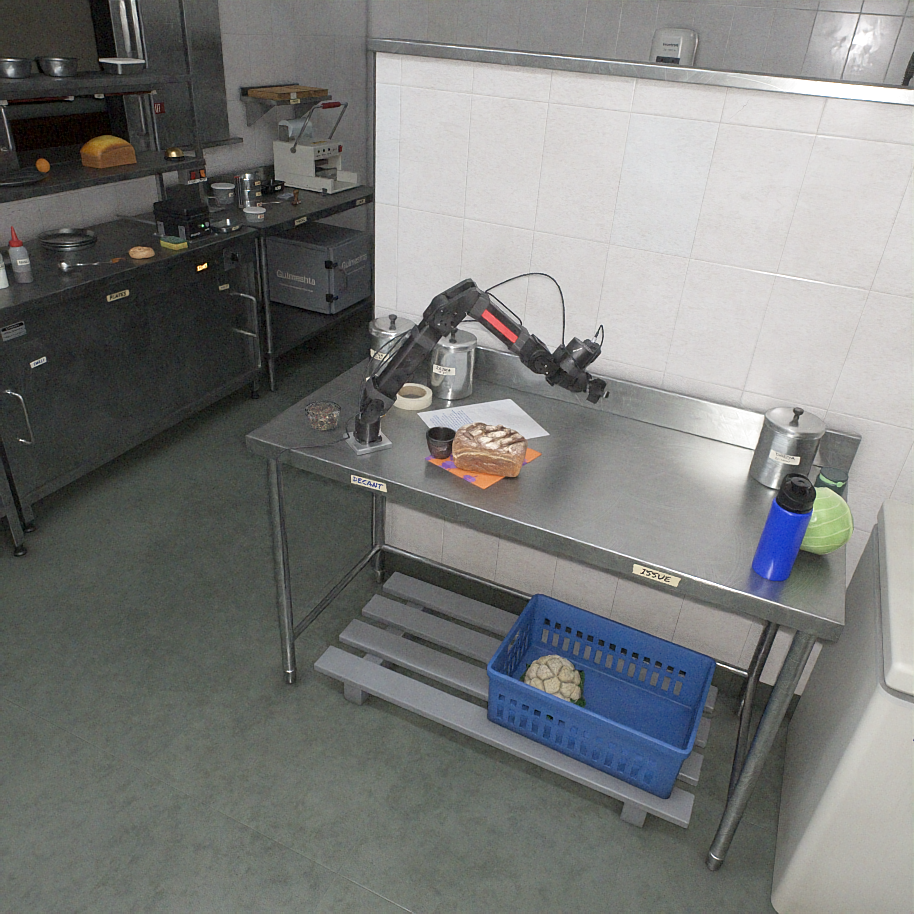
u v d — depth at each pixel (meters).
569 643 2.246
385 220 2.095
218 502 3.032
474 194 1.952
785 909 1.665
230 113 3.883
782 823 1.824
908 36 3.666
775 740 2.194
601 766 1.934
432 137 1.932
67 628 2.385
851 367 1.754
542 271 1.968
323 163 4.271
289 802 1.920
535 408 2.033
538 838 1.882
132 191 3.456
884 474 1.831
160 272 2.981
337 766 2.020
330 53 4.494
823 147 1.583
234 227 3.338
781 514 1.390
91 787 1.919
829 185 1.610
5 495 2.543
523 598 2.416
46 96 2.696
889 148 1.536
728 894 1.792
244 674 2.273
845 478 1.594
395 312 2.216
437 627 2.360
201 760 2.008
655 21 4.085
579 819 1.934
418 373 2.178
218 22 3.604
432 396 2.054
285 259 4.244
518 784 2.010
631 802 1.888
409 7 4.596
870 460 1.830
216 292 3.356
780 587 1.442
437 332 1.662
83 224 3.267
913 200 1.558
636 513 1.628
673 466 1.814
